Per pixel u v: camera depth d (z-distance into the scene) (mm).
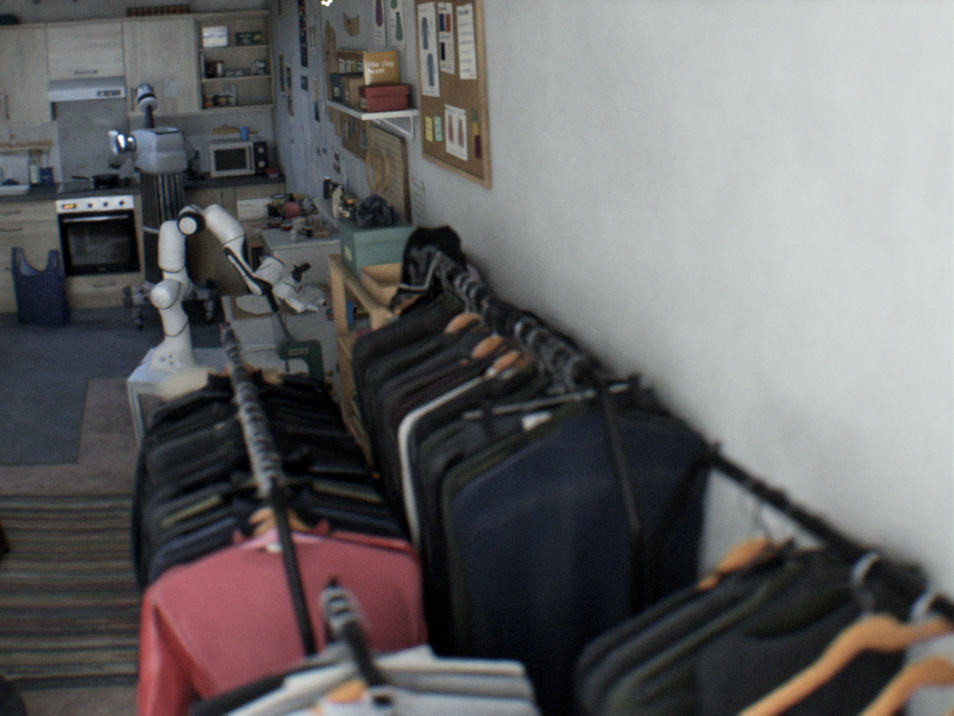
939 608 724
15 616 2732
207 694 1441
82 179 7028
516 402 1646
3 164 7058
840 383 1280
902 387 1153
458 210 2999
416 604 1530
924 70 1114
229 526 1533
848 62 1254
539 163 2338
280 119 7291
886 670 1018
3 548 3138
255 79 7726
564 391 1632
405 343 2139
